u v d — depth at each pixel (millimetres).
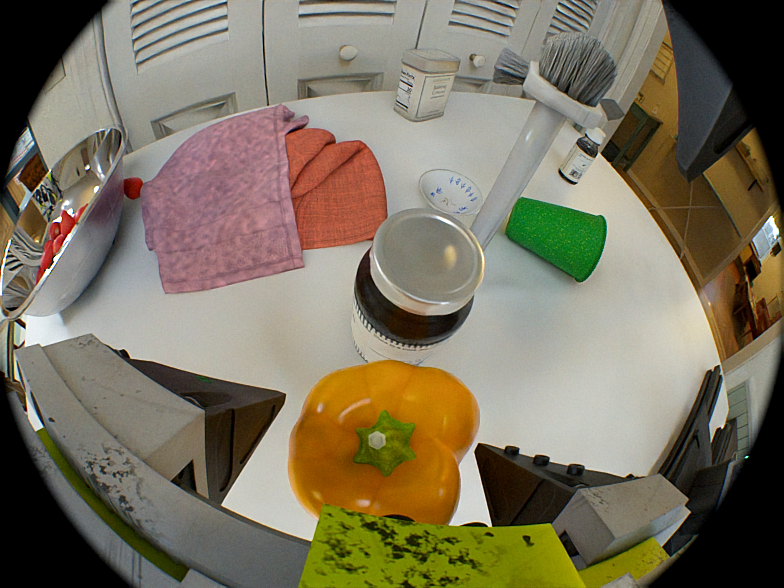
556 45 85
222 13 274
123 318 209
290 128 329
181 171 282
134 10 141
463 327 262
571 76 88
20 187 755
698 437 163
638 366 267
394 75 547
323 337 239
